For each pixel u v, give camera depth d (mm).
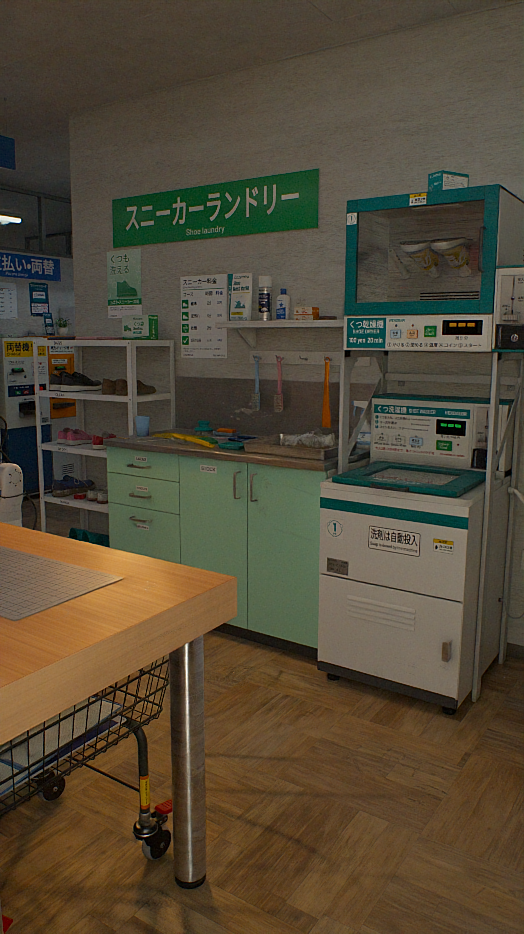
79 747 1567
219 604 1554
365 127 2982
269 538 2895
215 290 3531
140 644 1344
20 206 6676
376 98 2937
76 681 1211
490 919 1578
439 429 2768
